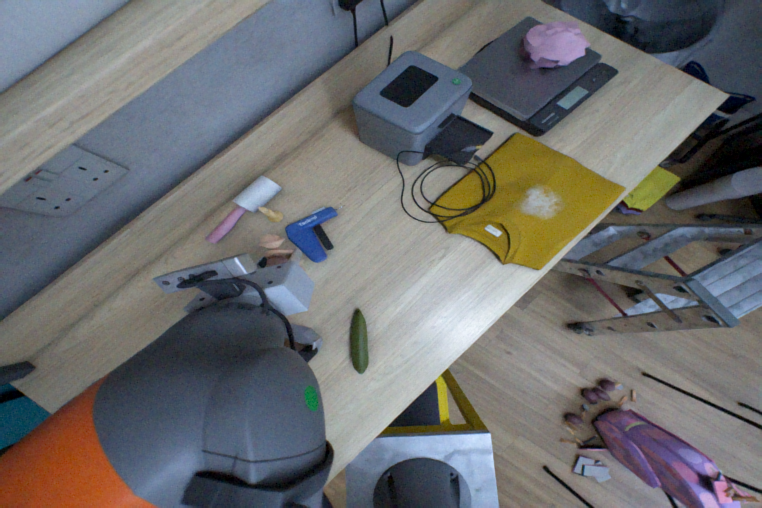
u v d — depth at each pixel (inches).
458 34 26.41
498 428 53.94
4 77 5.25
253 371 6.05
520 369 55.58
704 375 55.52
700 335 56.67
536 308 57.39
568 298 57.71
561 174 23.26
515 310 57.31
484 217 22.64
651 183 55.92
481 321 22.43
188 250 23.23
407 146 21.00
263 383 5.93
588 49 24.19
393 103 19.03
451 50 26.15
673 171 61.96
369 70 23.32
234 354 6.96
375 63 23.16
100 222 18.05
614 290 57.99
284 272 12.01
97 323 22.32
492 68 23.88
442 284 22.87
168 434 4.93
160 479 4.61
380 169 24.35
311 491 5.35
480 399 54.72
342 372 21.82
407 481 23.21
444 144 22.10
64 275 18.19
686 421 54.23
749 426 54.13
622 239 59.61
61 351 21.99
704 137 57.97
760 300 28.44
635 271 33.32
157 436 4.87
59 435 4.81
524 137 23.98
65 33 5.39
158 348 7.12
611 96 25.48
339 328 22.32
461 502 22.28
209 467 4.90
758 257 29.10
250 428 5.14
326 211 22.67
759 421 54.27
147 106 14.65
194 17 5.82
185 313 22.46
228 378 5.88
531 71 23.85
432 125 19.42
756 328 56.91
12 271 16.51
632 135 24.90
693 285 27.93
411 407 42.68
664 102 25.40
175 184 19.87
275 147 22.61
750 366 55.80
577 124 25.05
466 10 26.41
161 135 16.39
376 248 23.30
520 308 57.38
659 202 60.88
